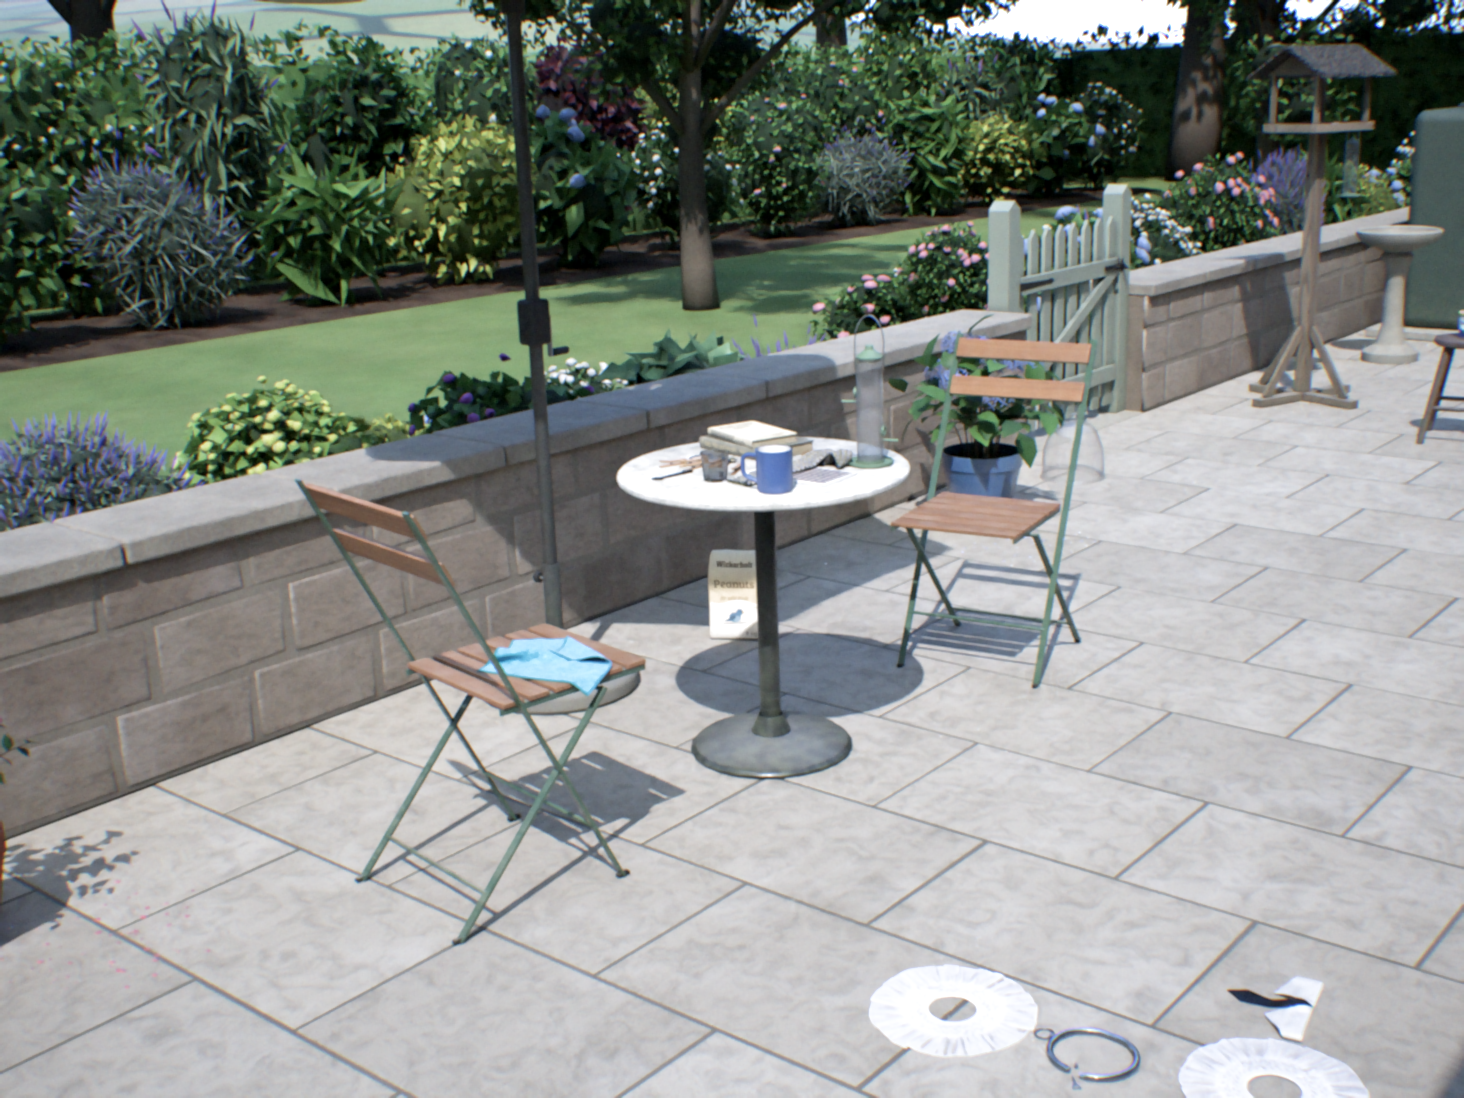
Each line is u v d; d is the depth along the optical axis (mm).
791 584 5422
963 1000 2941
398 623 4525
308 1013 2970
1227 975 2987
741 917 3260
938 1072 2728
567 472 4947
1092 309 7668
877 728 4185
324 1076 2777
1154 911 3226
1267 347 9040
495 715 4366
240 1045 2877
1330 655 4589
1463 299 9632
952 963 3064
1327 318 9687
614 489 5119
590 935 3211
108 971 3138
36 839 3716
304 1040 2888
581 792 3866
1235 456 6983
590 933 3219
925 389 5759
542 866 3503
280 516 4134
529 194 4175
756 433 4034
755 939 3174
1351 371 8831
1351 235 9716
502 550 4787
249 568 4121
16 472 4363
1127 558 5575
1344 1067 2695
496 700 3200
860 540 5913
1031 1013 2889
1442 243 9633
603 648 3479
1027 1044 2798
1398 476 6555
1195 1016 2860
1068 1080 2694
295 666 4274
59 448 4527
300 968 3125
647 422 5165
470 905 3345
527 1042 2856
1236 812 3643
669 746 4124
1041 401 5762
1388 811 3619
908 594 5266
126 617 3871
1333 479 6542
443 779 3970
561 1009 2956
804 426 5840
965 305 9074
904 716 4257
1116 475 6733
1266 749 3972
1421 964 3004
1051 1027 2846
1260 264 8720
